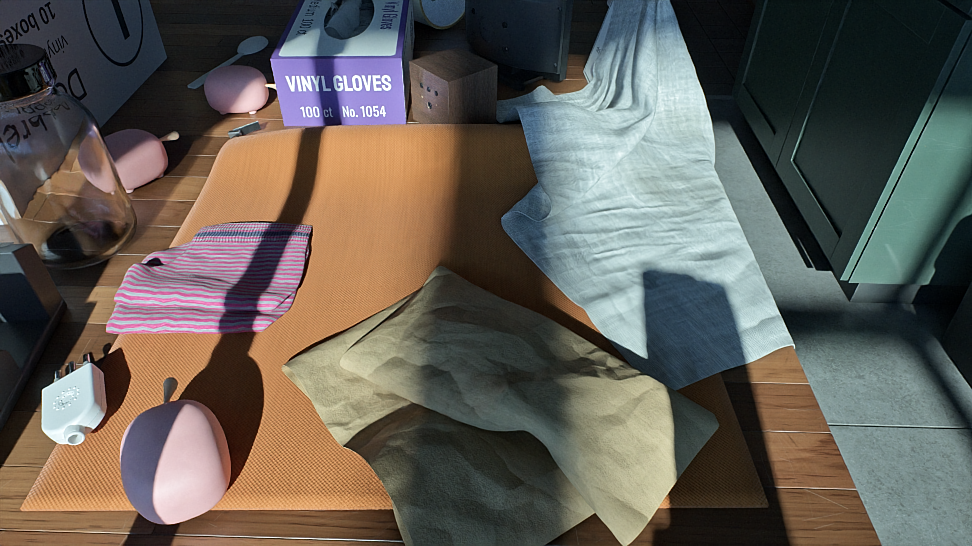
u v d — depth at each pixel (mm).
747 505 355
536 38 707
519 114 605
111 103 685
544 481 352
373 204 565
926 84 1248
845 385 1411
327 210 559
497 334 402
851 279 1535
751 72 2133
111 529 343
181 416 340
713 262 512
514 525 334
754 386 420
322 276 494
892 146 1351
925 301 1601
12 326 439
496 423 353
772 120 1961
